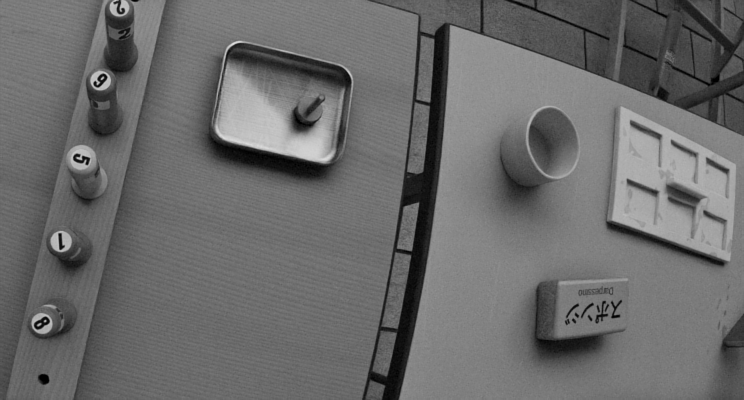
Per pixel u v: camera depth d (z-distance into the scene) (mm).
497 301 391
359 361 382
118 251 399
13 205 404
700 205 400
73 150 321
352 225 404
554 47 1197
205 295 393
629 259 398
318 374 380
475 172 414
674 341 379
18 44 430
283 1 441
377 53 434
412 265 413
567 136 391
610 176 414
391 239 402
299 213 406
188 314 390
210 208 406
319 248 401
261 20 437
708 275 392
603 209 408
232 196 408
